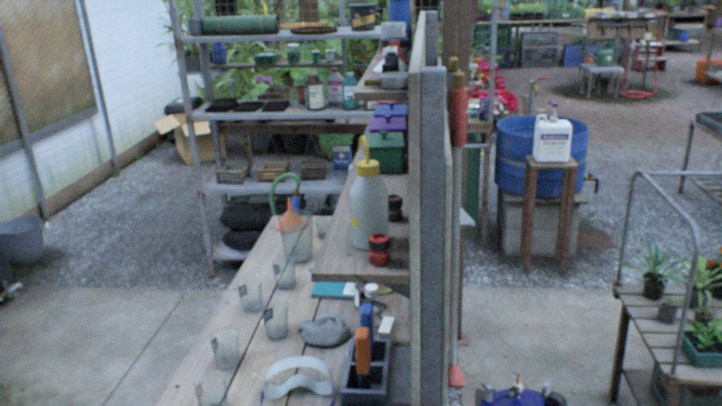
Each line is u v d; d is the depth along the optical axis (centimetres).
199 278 366.4
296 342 155.1
